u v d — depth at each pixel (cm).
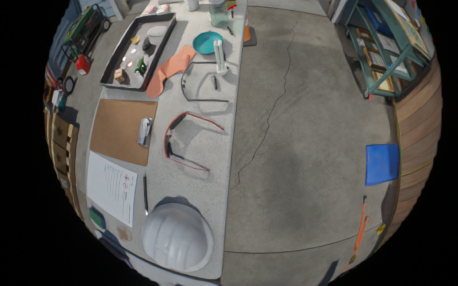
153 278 25.6
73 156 107.2
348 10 164.7
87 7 133.9
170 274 30.8
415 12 67.4
